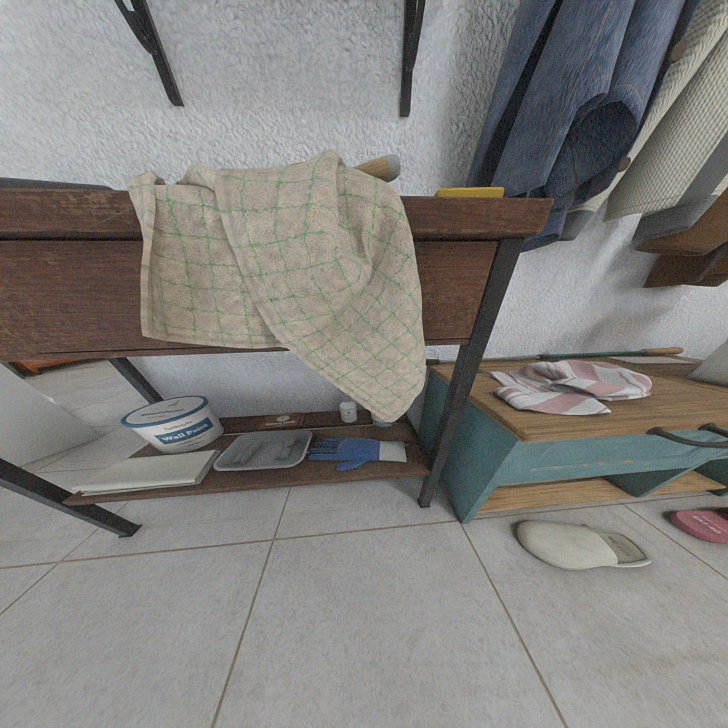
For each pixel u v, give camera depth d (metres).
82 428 0.857
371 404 0.238
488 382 0.457
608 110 0.279
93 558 0.461
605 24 0.201
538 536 0.449
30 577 0.429
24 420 0.733
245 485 0.420
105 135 0.320
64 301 0.189
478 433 0.403
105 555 0.465
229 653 0.328
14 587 0.414
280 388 0.653
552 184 0.330
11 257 0.166
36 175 0.339
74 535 0.508
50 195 0.140
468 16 0.287
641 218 0.412
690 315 0.623
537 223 0.174
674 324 0.638
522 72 0.286
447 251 0.192
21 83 0.287
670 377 0.462
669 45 0.238
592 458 0.380
